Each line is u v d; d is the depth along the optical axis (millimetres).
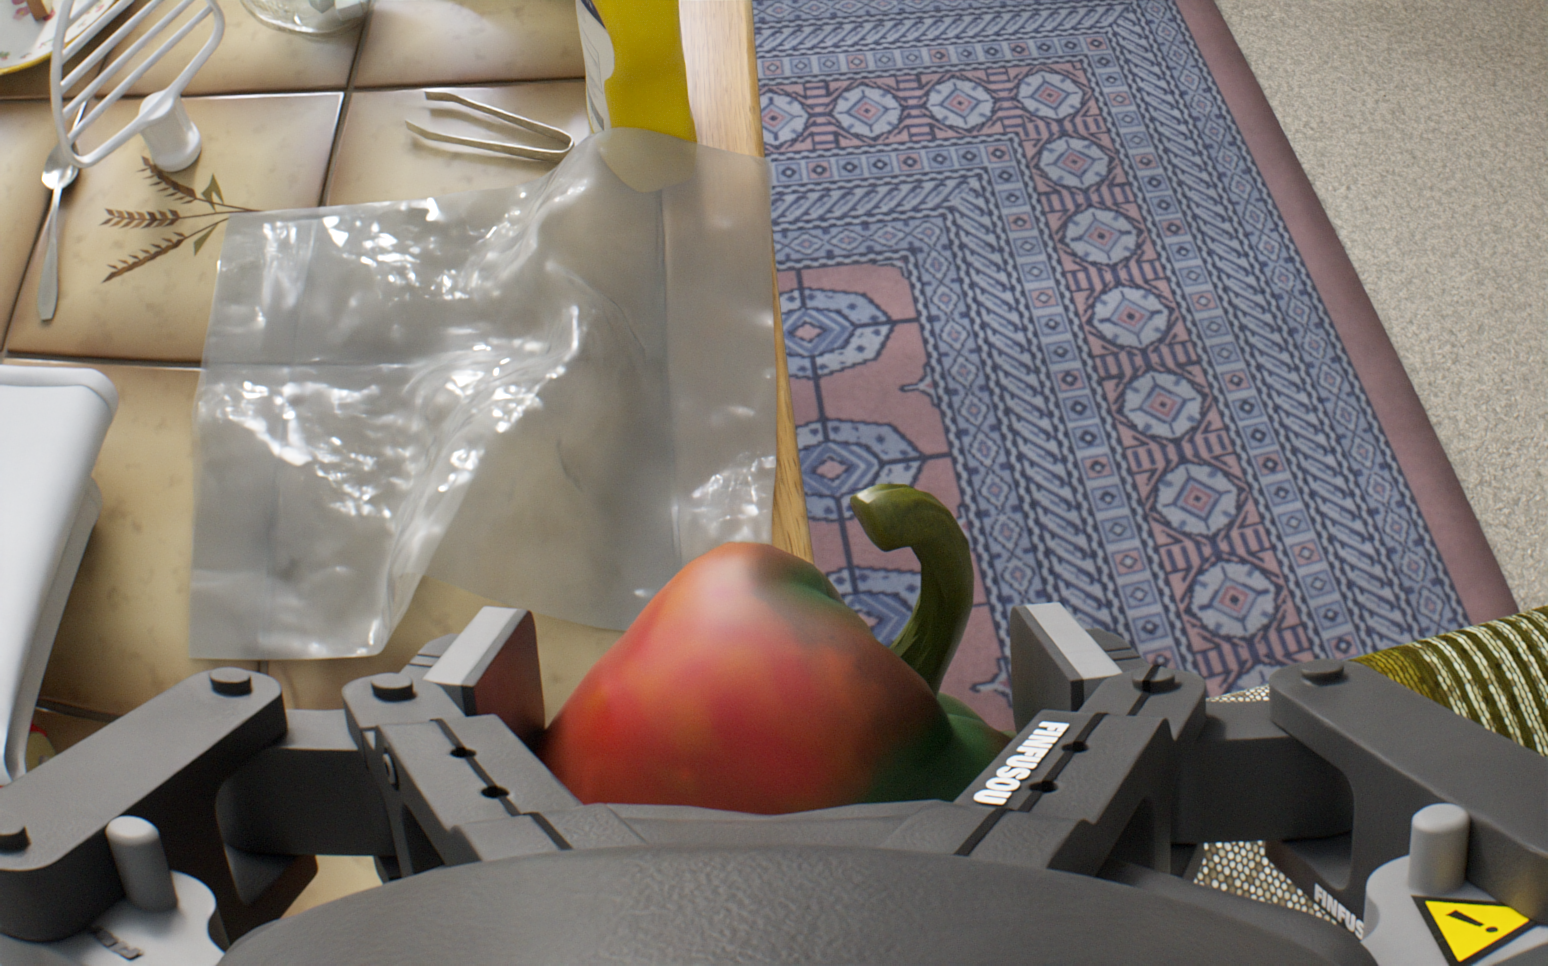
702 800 115
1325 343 1263
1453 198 1467
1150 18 1655
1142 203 1394
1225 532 1072
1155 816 90
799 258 1268
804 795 117
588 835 64
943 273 1280
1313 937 61
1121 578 1025
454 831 62
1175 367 1220
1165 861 93
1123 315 1265
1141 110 1514
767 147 1384
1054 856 65
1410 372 1250
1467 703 572
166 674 356
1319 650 978
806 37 1537
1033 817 71
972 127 1454
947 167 1399
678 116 595
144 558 394
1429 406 1216
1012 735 159
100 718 328
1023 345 1220
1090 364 1211
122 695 339
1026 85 1522
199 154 578
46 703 321
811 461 1081
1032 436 1136
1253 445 1153
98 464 421
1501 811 74
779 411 530
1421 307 1324
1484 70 1674
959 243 1315
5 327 457
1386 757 90
